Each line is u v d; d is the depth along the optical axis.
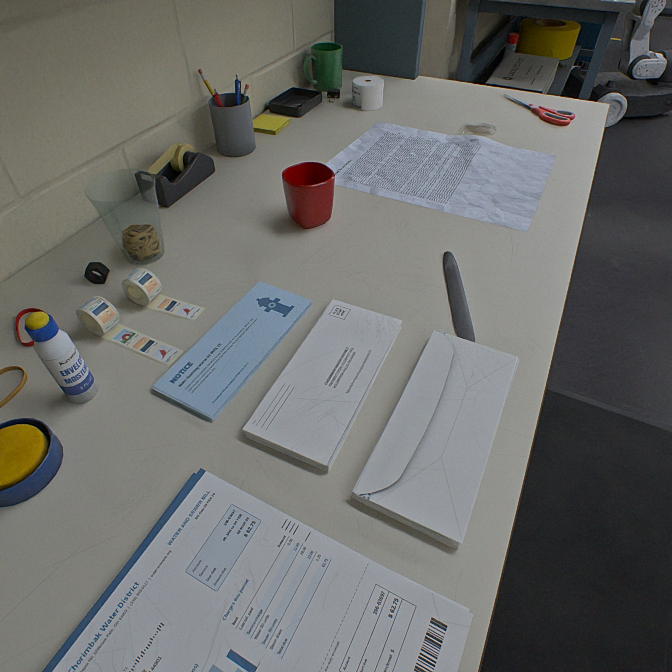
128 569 0.400
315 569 0.398
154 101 0.836
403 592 0.385
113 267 0.709
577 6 2.022
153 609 0.378
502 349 0.581
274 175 0.906
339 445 0.478
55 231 0.744
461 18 2.409
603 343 1.661
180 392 0.532
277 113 1.119
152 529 0.424
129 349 0.590
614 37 4.419
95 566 0.409
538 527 1.202
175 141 0.912
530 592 1.096
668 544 1.166
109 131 0.773
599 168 2.578
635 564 1.135
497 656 1.009
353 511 0.440
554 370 1.578
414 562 0.408
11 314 0.639
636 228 2.163
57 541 0.424
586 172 0.898
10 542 0.424
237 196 0.852
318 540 0.415
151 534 0.421
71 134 0.715
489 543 0.418
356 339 0.576
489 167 0.903
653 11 2.666
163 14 0.793
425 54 2.329
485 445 0.470
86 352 0.587
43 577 0.403
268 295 0.647
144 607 0.379
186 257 0.724
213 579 0.394
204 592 0.387
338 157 0.943
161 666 0.351
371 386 0.542
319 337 0.580
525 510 1.234
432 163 0.929
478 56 2.663
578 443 1.371
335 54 1.161
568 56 3.226
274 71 1.126
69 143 0.717
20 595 0.393
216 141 0.958
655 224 2.185
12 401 0.535
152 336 0.605
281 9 1.074
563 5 2.042
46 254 0.735
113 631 0.367
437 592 0.391
